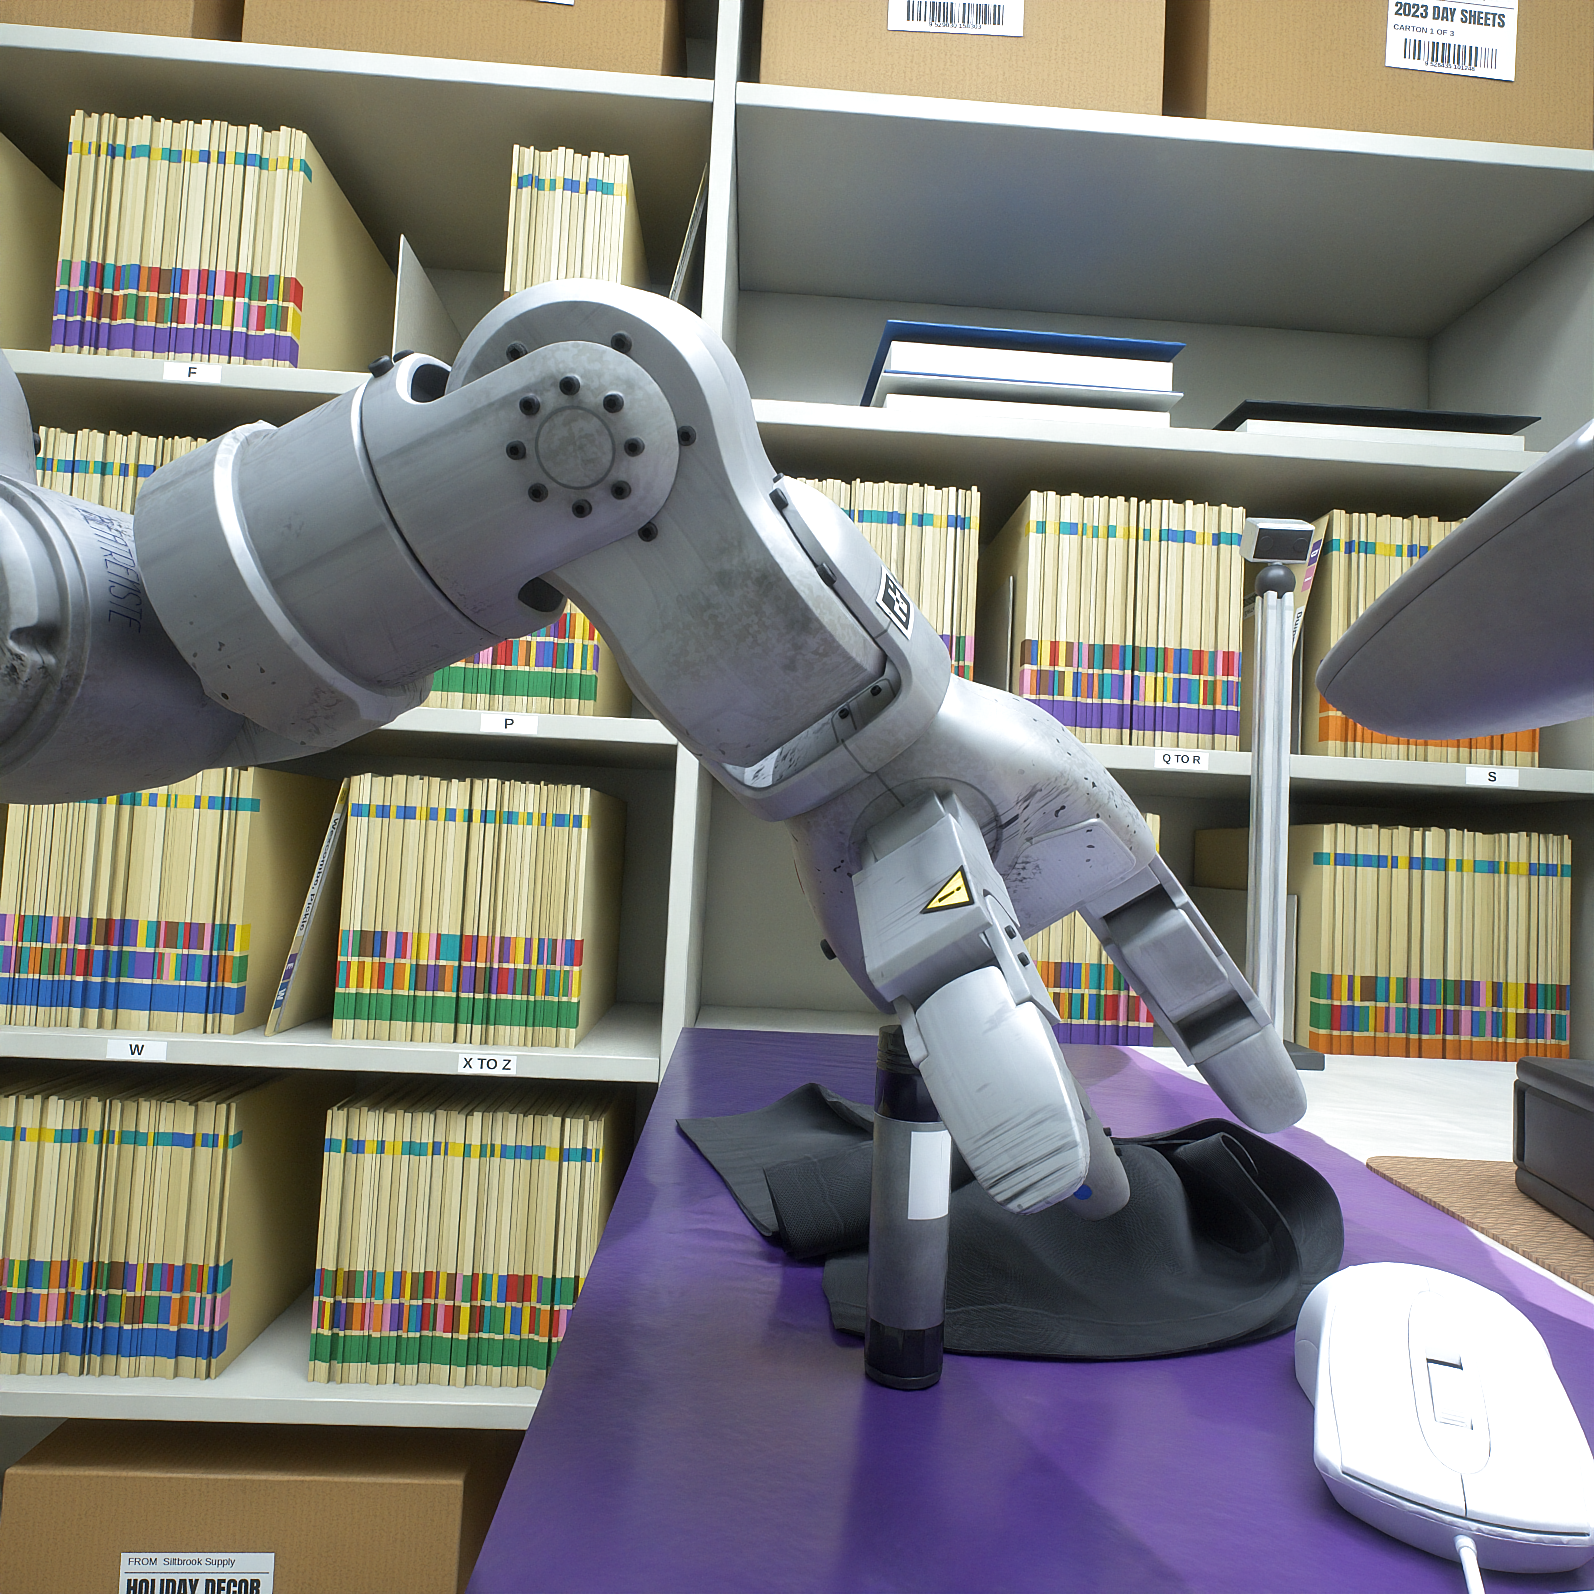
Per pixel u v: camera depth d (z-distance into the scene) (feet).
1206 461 3.347
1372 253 3.879
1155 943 0.928
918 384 3.428
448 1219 3.148
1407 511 3.709
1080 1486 0.757
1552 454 0.201
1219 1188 1.195
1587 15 3.485
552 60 3.324
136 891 3.157
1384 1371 0.777
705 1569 0.651
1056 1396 0.884
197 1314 3.095
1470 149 3.363
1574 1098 1.364
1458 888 3.341
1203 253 3.931
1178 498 3.693
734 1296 1.049
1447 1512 0.697
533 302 0.634
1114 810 0.857
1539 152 3.373
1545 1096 1.440
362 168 3.673
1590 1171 1.321
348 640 0.707
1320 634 3.410
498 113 3.360
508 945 3.193
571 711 3.227
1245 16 3.429
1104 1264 1.103
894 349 3.411
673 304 0.702
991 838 0.844
